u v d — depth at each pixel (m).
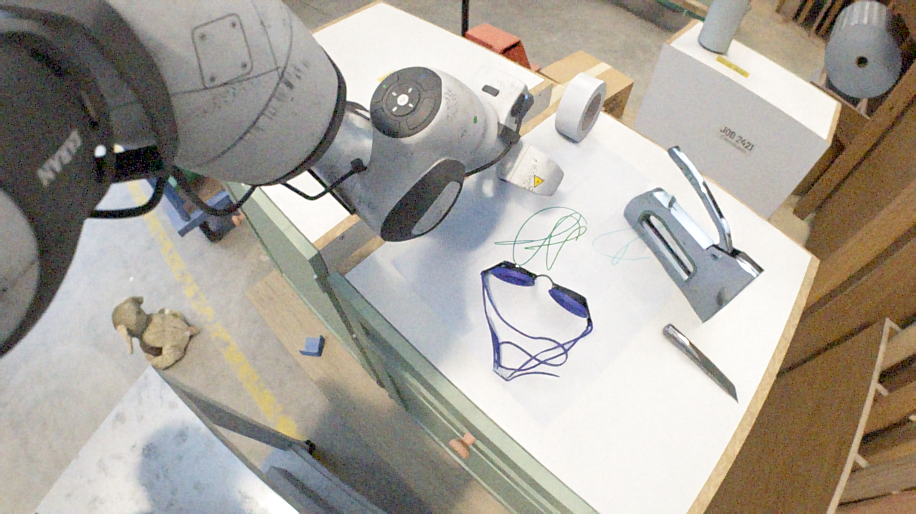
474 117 0.395
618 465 0.442
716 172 1.343
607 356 0.514
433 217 0.442
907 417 0.652
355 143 0.421
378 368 0.848
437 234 0.611
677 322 0.537
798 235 1.680
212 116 0.169
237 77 0.166
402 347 0.525
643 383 0.494
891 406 0.676
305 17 2.663
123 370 1.330
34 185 0.082
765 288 0.564
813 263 0.587
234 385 1.328
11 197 0.076
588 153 0.703
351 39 0.906
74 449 1.152
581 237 0.610
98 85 0.108
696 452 0.444
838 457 0.671
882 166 1.119
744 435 0.451
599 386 0.494
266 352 1.397
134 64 0.118
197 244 1.637
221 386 1.323
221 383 1.329
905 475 0.529
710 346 0.517
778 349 0.511
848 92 1.424
